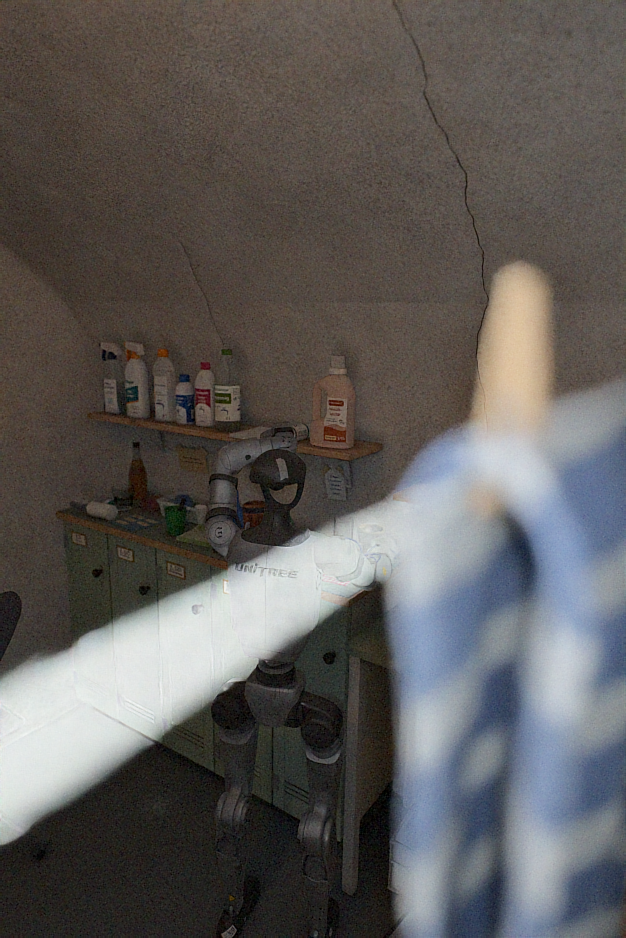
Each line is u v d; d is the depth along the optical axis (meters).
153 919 1.768
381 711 2.021
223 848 1.667
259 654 1.474
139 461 2.552
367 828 2.084
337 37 0.972
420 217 1.322
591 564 0.232
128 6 1.019
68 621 2.601
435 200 1.261
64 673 2.625
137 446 2.540
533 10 0.849
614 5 0.815
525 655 0.203
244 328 1.978
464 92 1.001
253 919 1.771
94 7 1.040
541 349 1.507
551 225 1.227
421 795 0.212
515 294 0.184
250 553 1.412
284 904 1.816
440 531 0.197
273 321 1.889
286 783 2.001
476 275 1.422
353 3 0.907
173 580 2.127
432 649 0.206
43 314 2.311
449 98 1.022
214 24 1.009
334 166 1.262
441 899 0.235
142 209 1.644
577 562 0.167
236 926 1.710
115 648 2.387
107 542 2.296
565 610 0.169
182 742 2.262
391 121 1.104
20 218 1.911
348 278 1.607
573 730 0.257
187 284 1.932
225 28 1.010
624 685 0.272
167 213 1.623
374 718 1.985
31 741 0.068
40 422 2.364
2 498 2.288
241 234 1.605
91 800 2.184
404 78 1.011
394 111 1.083
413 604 0.196
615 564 0.247
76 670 2.566
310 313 1.789
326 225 1.455
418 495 0.186
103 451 2.615
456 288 1.480
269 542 1.403
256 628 1.455
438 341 1.639
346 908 1.808
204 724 2.174
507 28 0.881
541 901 0.189
